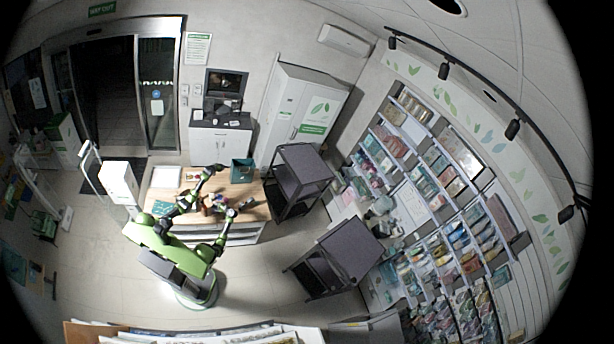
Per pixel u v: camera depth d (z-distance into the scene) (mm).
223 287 1880
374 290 2011
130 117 3239
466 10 263
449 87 1530
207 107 2574
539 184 557
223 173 2056
